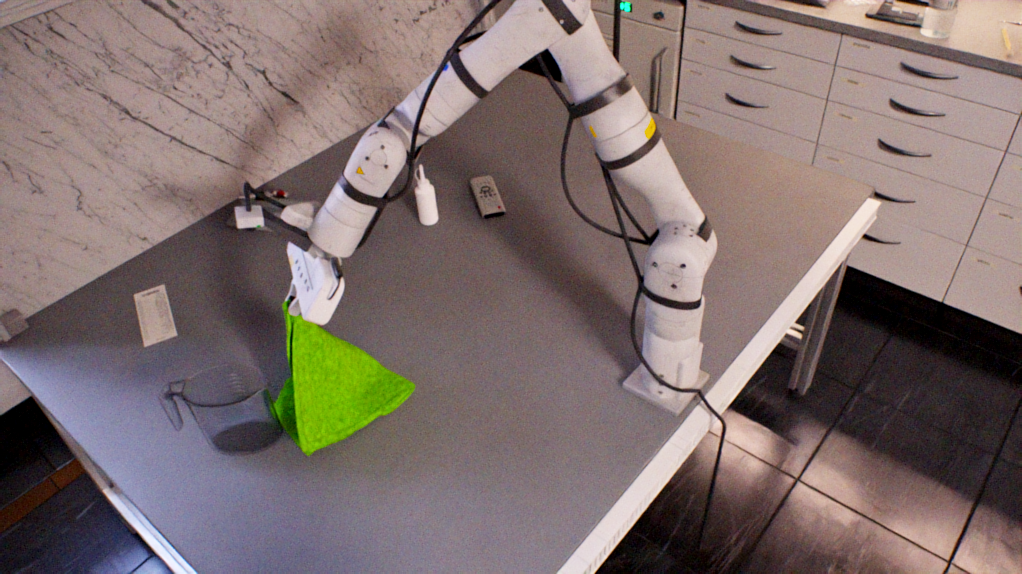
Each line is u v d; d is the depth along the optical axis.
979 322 2.397
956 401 2.214
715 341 1.452
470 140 2.055
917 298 2.497
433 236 1.746
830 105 2.272
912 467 2.056
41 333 1.571
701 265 1.134
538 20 0.987
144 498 1.254
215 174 1.832
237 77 1.772
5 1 1.313
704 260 1.140
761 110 2.434
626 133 1.066
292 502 1.235
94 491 2.140
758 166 1.889
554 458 1.272
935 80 2.036
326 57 1.944
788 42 2.251
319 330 1.275
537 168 1.934
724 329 1.475
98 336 1.555
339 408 1.330
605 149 1.089
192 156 1.765
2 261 1.526
